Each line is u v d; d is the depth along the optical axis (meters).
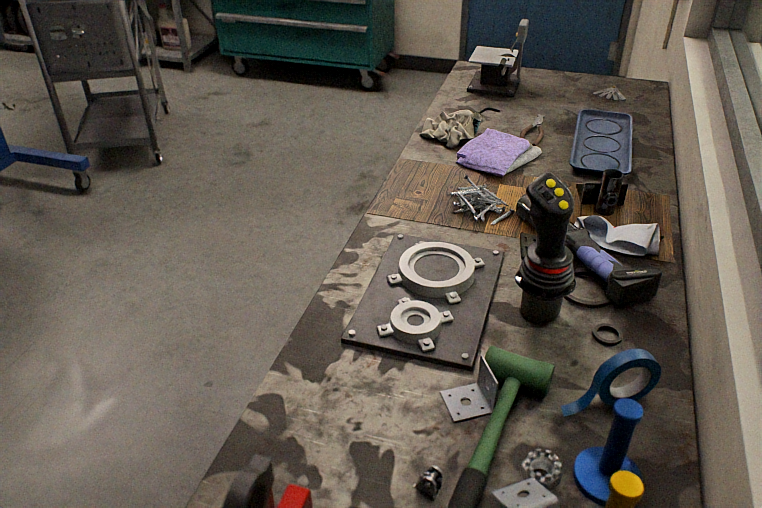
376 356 1.079
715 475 0.842
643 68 2.967
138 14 3.318
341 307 1.177
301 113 3.962
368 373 1.050
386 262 1.262
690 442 0.938
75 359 2.338
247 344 2.390
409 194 1.480
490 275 1.227
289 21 4.004
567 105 1.857
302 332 1.127
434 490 0.855
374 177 3.342
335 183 3.298
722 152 1.311
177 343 2.397
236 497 0.663
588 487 0.866
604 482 0.868
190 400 2.182
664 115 1.798
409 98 4.123
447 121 1.737
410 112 3.958
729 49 1.646
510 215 1.407
